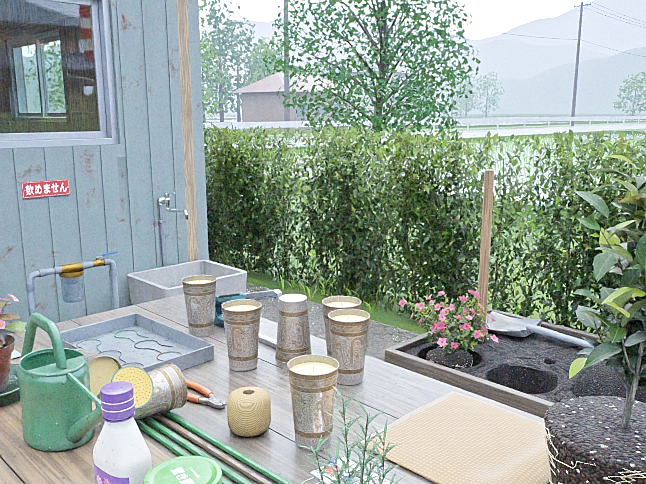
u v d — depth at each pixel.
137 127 3.560
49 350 1.138
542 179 3.621
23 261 3.231
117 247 3.584
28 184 3.182
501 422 1.174
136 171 3.596
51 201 3.278
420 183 4.188
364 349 1.348
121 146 3.510
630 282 0.804
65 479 0.973
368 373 1.415
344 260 4.944
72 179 3.345
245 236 5.518
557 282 3.378
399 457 1.058
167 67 3.635
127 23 3.429
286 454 1.081
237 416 1.120
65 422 1.044
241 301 1.467
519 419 1.186
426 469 1.022
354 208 4.455
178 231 3.841
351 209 4.780
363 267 4.387
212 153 5.442
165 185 3.740
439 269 4.030
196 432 1.142
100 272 3.534
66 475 0.984
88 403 1.080
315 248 4.890
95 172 3.428
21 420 1.160
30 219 3.224
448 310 2.748
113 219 3.541
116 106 3.474
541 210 3.422
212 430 1.163
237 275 3.585
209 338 1.635
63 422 1.043
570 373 0.839
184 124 3.768
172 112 3.692
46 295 3.340
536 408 2.397
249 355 1.418
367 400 1.283
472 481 0.978
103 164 3.445
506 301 3.924
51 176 3.266
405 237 4.150
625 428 0.859
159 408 1.167
